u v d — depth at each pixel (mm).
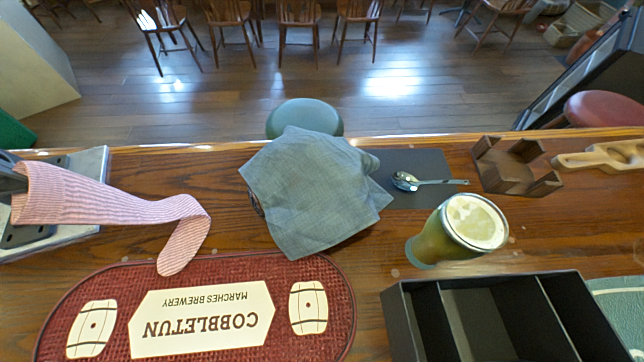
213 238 435
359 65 2439
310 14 1970
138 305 373
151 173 509
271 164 411
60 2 2715
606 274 408
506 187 464
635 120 987
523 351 332
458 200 307
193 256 407
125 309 369
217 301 373
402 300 288
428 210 469
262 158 420
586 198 487
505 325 360
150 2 1796
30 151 538
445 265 413
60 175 241
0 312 369
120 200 314
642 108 1029
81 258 414
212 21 2021
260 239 435
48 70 1888
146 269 402
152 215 360
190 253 409
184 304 371
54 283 392
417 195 484
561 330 281
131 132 1917
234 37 2707
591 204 479
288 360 338
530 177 504
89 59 2451
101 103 2097
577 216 465
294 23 2019
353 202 371
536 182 492
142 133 1912
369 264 413
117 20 2891
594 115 1007
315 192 376
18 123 1720
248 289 383
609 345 277
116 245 426
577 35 2540
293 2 1887
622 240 440
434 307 312
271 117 987
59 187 235
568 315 319
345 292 383
